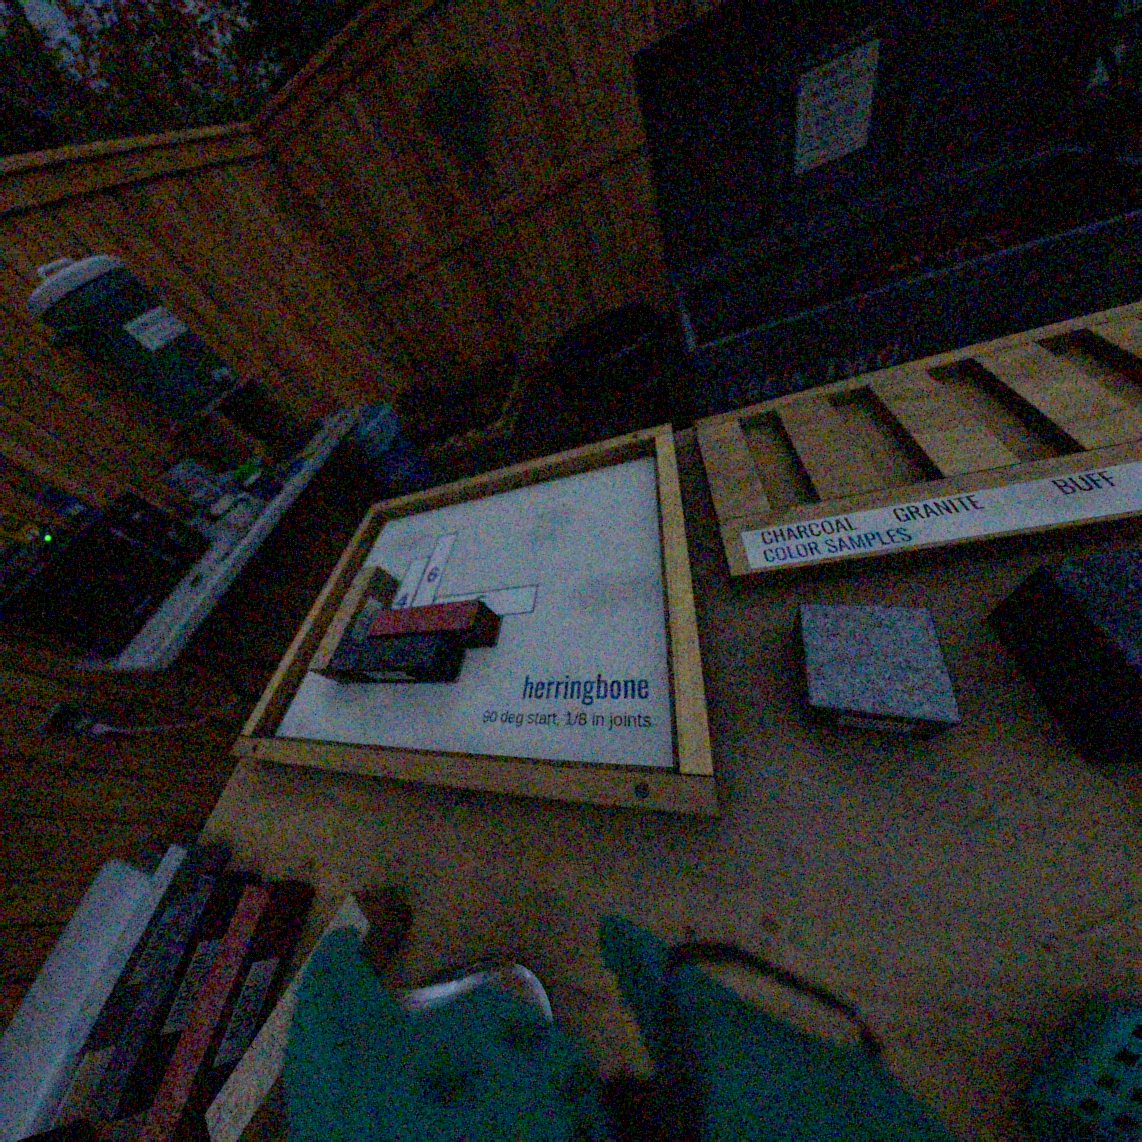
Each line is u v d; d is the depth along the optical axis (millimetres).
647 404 1409
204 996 215
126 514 1030
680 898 192
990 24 902
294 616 1812
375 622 355
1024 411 259
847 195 1250
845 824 184
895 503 251
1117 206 891
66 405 1192
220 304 1684
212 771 1415
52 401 1162
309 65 1694
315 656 361
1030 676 185
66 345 1084
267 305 1896
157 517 1094
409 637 325
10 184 1099
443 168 1993
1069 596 157
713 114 1123
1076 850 147
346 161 2002
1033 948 136
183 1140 178
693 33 974
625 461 416
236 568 1067
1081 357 272
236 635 1277
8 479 1057
